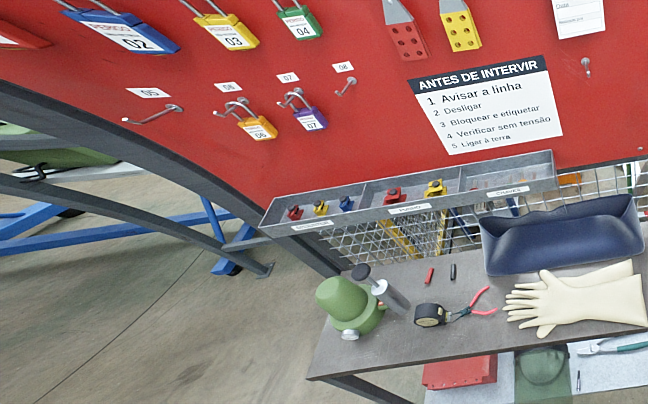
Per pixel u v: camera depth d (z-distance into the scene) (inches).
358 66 27.05
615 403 65.57
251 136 30.80
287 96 27.21
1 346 95.73
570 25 24.86
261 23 24.44
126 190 123.67
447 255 46.64
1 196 126.67
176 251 104.95
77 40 25.60
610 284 39.21
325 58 26.41
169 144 30.97
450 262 45.93
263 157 32.50
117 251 107.99
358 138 31.81
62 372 89.25
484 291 42.80
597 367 57.93
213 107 28.69
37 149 68.32
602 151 35.22
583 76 29.08
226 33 23.54
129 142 31.45
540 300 40.27
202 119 29.40
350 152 32.87
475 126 31.81
